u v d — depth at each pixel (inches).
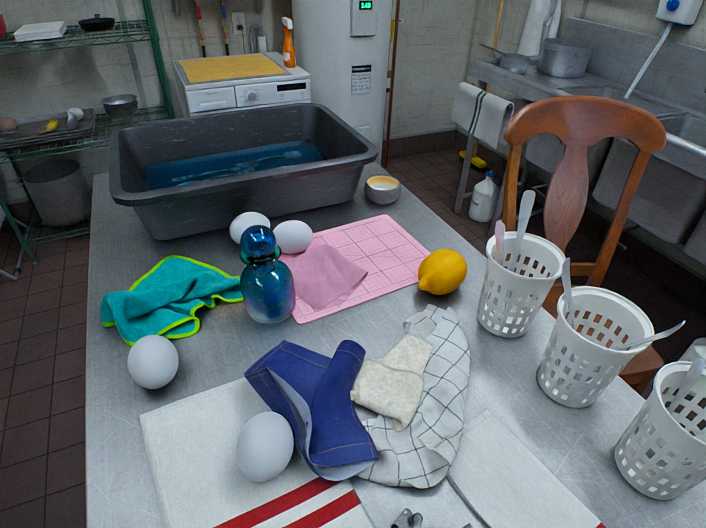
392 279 29.14
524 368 23.55
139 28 82.19
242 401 21.08
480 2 110.51
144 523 16.45
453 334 24.51
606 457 19.41
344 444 18.13
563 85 76.59
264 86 76.85
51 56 78.13
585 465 19.09
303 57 86.21
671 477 16.41
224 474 18.15
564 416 21.16
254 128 42.10
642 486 17.74
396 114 121.45
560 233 53.25
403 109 121.47
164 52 86.80
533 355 24.32
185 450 18.90
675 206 56.49
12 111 80.33
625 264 91.11
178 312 25.66
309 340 24.65
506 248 25.29
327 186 34.76
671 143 53.02
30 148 85.69
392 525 16.06
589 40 84.01
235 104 76.50
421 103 122.92
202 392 21.49
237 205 32.16
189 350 23.68
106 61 82.97
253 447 16.83
